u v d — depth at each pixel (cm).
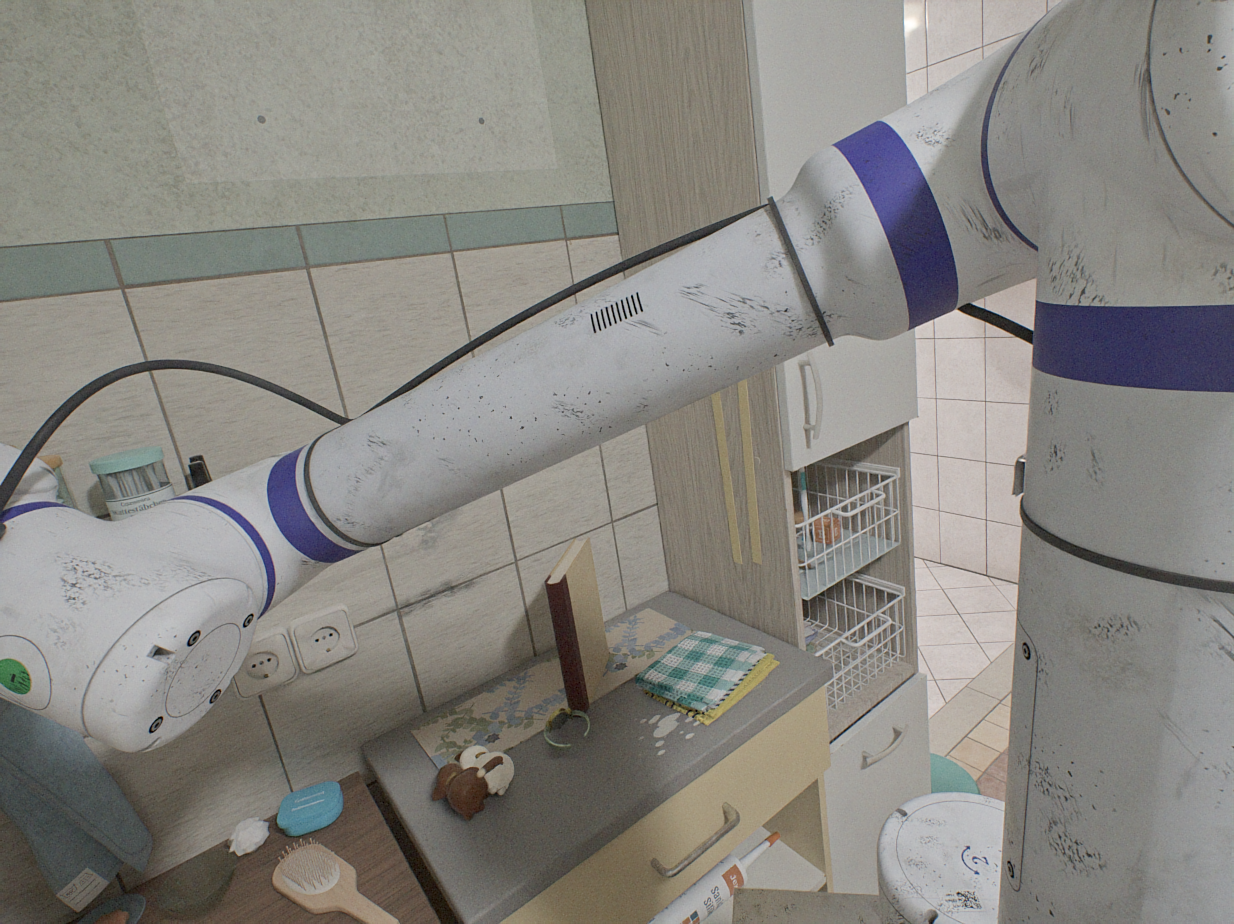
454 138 96.8
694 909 105.7
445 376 42.3
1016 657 29.7
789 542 102.6
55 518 36.8
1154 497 21.8
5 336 71.1
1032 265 33.1
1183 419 20.8
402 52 91.1
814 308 35.2
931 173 31.6
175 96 77.1
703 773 88.1
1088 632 24.7
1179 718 23.0
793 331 36.3
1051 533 25.7
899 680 127.8
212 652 37.5
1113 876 26.0
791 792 100.5
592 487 119.1
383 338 94.4
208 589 36.2
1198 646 22.1
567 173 108.5
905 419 114.3
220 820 89.5
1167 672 22.8
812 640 143.9
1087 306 22.5
